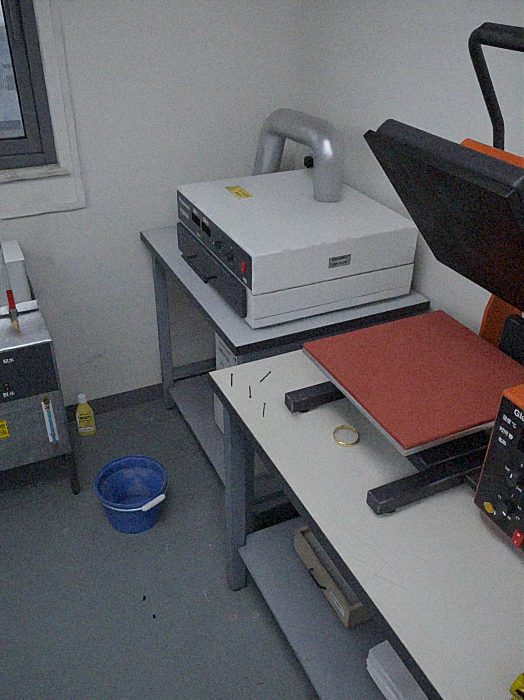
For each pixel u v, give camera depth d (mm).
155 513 2209
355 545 1165
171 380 2718
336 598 1713
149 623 1928
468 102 1667
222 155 2425
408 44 1823
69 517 2274
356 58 2057
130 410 2790
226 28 2204
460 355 1389
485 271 1264
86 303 2487
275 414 1482
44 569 2087
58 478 2437
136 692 1752
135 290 2549
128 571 2084
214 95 2300
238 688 1764
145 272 2529
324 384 1506
